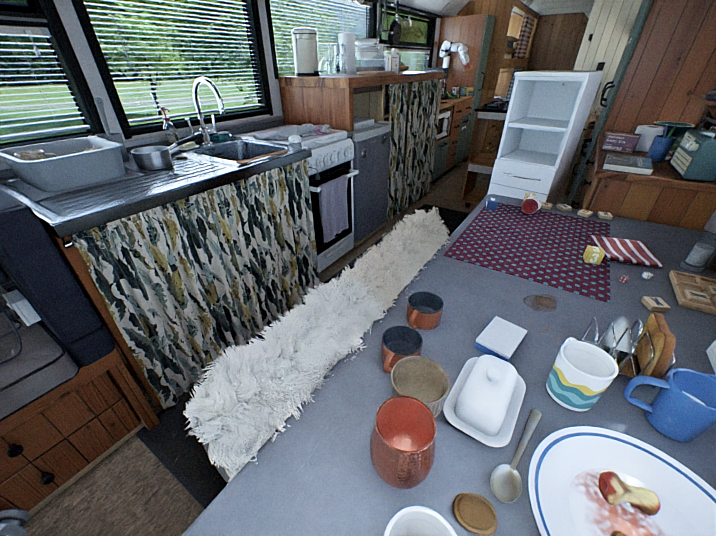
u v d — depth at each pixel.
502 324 0.694
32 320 0.958
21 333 0.972
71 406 1.035
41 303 0.844
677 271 0.878
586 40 3.382
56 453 1.039
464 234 1.112
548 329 0.716
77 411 1.055
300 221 1.749
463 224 1.183
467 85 4.013
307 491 0.449
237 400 0.509
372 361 0.644
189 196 1.176
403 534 0.379
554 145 1.743
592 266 0.931
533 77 1.455
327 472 0.470
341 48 2.326
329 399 0.572
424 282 0.873
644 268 0.923
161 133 1.656
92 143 1.329
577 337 0.695
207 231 1.272
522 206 1.231
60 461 1.056
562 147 1.490
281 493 0.447
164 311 1.230
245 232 1.446
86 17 1.294
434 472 0.468
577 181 2.298
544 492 0.430
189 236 1.231
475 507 0.424
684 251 1.002
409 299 0.739
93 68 1.360
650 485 0.446
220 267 1.369
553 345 0.676
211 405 0.465
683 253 0.992
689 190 1.133
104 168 1.176
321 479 0.462
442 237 1.073
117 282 1.033
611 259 0.957
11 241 0.760
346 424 0.532
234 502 0.439
